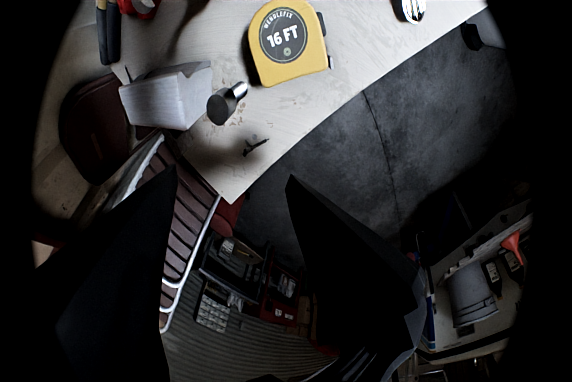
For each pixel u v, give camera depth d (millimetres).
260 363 1707
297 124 191
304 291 2278
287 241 1977
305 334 2057
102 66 124
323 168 1154
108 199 402
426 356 414
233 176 279
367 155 974
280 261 2466
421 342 608
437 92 465
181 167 582
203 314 1306
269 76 123
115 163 351
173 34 113
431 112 563
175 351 976
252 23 89
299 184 75
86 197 234
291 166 1213
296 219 78
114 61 100
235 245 1826
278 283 2138
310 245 69
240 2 96
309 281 2507
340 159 1064
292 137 205
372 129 839
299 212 75
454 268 373
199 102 153
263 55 109
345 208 1372
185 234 568
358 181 1142
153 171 500
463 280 309
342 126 900
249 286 2056
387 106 701
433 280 626
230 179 286
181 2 85
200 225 623
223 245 1630
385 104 699
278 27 90
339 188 1240
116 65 120
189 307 1357
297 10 78
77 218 186
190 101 135
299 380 1972
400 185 1028
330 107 165
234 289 1458
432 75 427
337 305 54
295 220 79
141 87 103
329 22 100
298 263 2376
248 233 2078
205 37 123
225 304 1708
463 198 772
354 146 964
